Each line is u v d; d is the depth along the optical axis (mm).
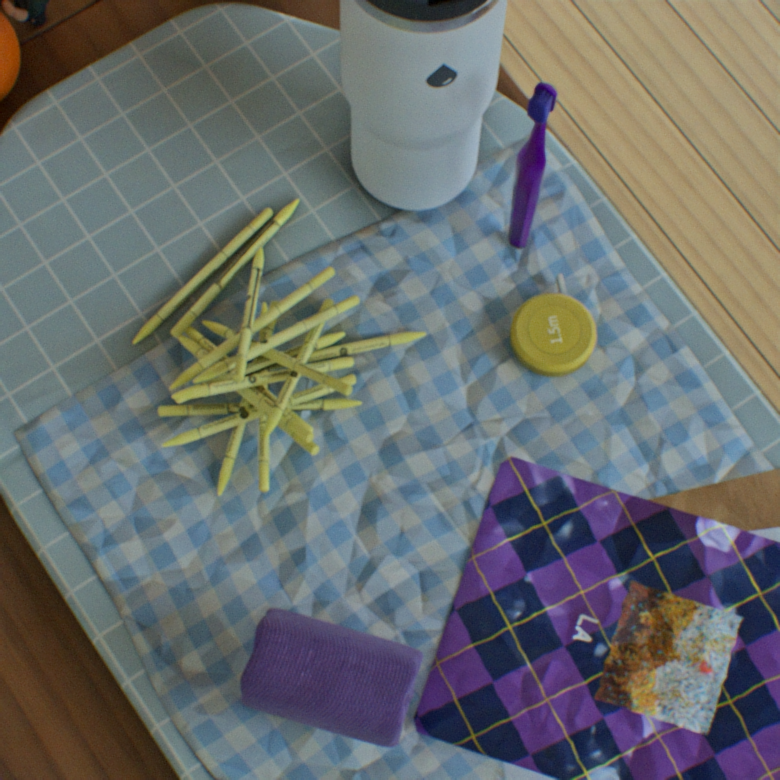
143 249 1140
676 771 1025
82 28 1234
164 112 1175
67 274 1133
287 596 1062
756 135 2069
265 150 1166
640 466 1094
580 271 1139
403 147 1076
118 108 1176
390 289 1132
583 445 1098
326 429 1099
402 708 987
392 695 988
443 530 1078
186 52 1192
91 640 1058
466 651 1050
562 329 1109
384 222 1149
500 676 1044
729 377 1116
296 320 1124
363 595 1063
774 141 2067
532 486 1087
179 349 1116
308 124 1174
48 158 1162
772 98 2087
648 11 2126
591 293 1134
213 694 1040
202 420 1100
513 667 1046
